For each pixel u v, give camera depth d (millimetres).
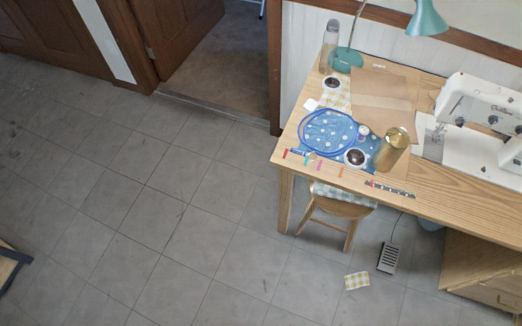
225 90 2024
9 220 1577
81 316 1309
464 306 1266
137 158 1769
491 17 775
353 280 1370
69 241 1509
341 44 1109
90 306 1335
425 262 1391
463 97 669
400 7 888
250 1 2387
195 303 1344
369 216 1533
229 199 1614
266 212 1569
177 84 2074
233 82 2060
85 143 1844
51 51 2080
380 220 1518
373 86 977
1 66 2343
